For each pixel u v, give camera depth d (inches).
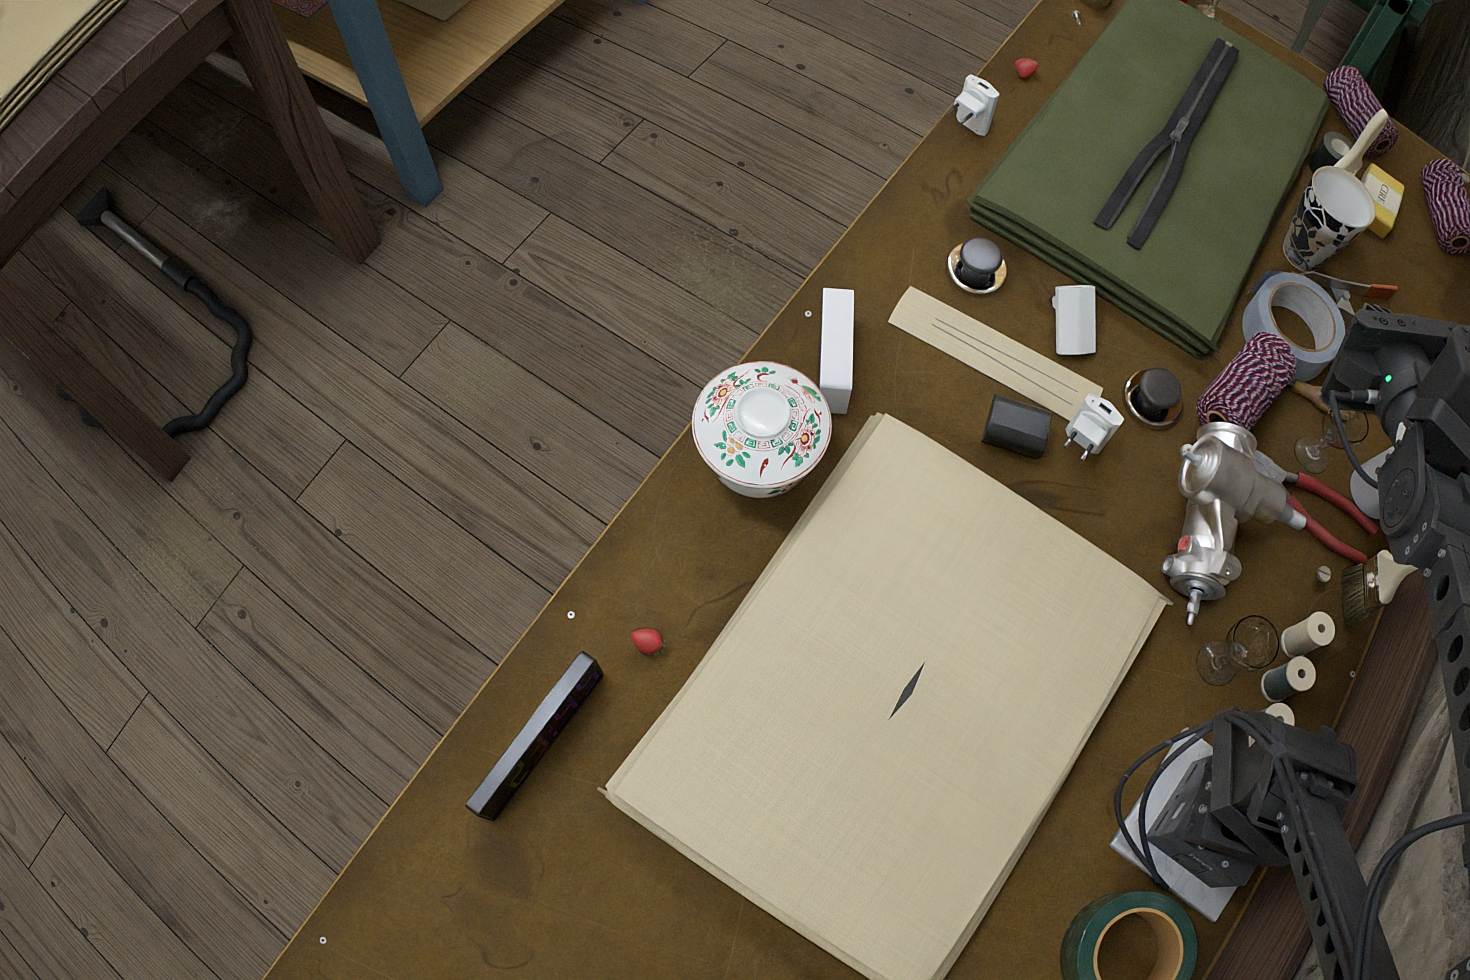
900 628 34.12
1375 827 27.91
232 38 58.07
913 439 36.40
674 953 31.88
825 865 31.36
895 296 40.36
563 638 35.65
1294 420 38.51
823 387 36.57
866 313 40.09
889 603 34.43
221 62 92.88
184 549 74.11
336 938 31.85
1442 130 65.55
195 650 71.28
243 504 75.40
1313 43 94.05
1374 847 27.18
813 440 34.45
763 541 36.85
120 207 86.42
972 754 32.60
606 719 34.66
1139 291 38.84
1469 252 41.95
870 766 32.50
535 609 72.50
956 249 40.66
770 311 80.77
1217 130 42.30
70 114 47.61
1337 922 20.22
